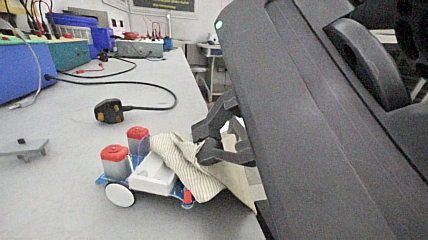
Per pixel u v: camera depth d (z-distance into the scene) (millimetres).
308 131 85
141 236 134
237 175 172
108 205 155
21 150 184
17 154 184
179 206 158
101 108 265
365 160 73
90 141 237
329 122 84
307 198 78
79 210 150
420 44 97
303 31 105
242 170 206
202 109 360
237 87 117
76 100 358
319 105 88
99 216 146
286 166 86
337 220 71
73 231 135
